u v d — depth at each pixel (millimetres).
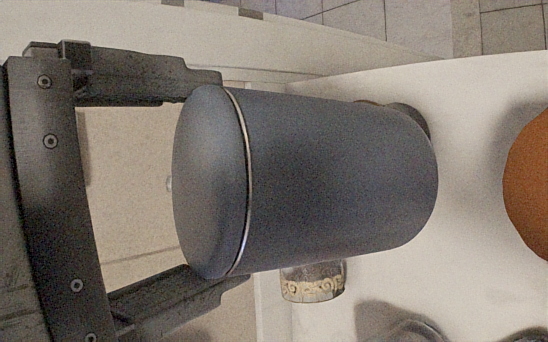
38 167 89
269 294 499
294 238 136
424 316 349
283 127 132
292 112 140
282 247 136
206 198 132
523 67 246
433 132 321
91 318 98
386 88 356
